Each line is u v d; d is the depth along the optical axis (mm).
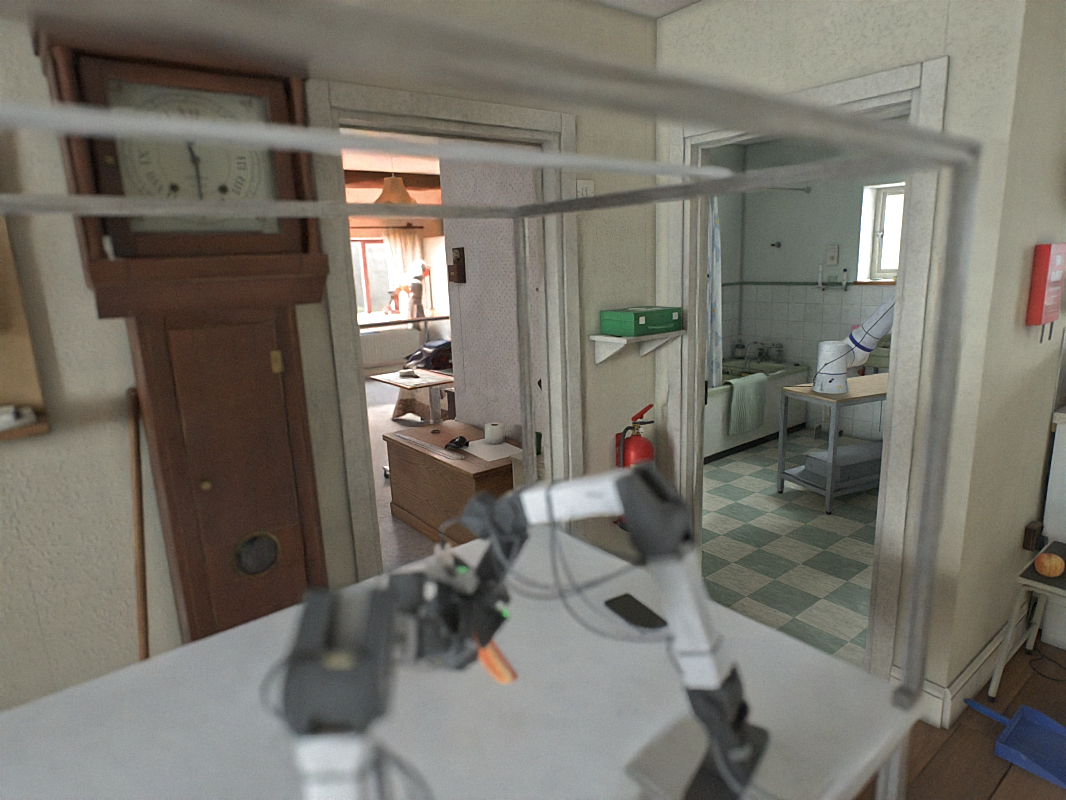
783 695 1117
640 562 898
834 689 1127
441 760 1002
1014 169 1703
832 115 635
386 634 604
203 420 1448
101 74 1223
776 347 5401
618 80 457
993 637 2248
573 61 420
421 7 1860
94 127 597
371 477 1982
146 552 1623
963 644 2049
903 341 1921
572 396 2441
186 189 1400
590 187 2349
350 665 578
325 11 319
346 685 566
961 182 911
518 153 902
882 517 2072
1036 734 1977
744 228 5592
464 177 3646
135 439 1537
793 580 2960
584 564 1621
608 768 973
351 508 1941
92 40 1181
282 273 1452
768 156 5307
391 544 3512
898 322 1936
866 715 1061
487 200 3507
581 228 2363
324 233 1769
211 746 1051
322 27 319
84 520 1530
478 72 377
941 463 987
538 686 1166
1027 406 2101
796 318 5347
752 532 3480
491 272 3589
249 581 1566
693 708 918
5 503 1432
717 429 4646
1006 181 1680
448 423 4006
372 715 567
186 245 1354
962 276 926
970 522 1911
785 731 1034
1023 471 2185
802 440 5103
